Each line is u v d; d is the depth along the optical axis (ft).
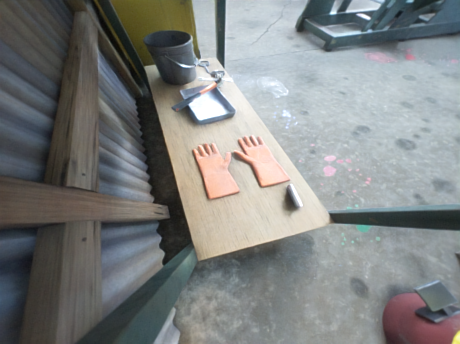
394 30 4.340
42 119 1.019
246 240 1.487
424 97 3.497
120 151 1.908
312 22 4.693
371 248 2.017
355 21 5.084
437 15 4.269
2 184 0.556
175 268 0.925
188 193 1.720
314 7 4.607
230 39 4.895
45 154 0.973
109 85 2.317
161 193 2.391
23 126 0.924
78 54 1.486
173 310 1.690
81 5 1.986
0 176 0.566
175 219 2.200
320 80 3.820
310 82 3.781
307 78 3.862
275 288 1.815
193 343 1.595
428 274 1.879
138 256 1.520
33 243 0.723
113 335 0.408
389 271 1.894
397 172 2.563
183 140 2.088
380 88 3.660
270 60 4.279
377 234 2.099
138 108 3.335
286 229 1.535
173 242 2.056
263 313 1.707
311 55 4.407
